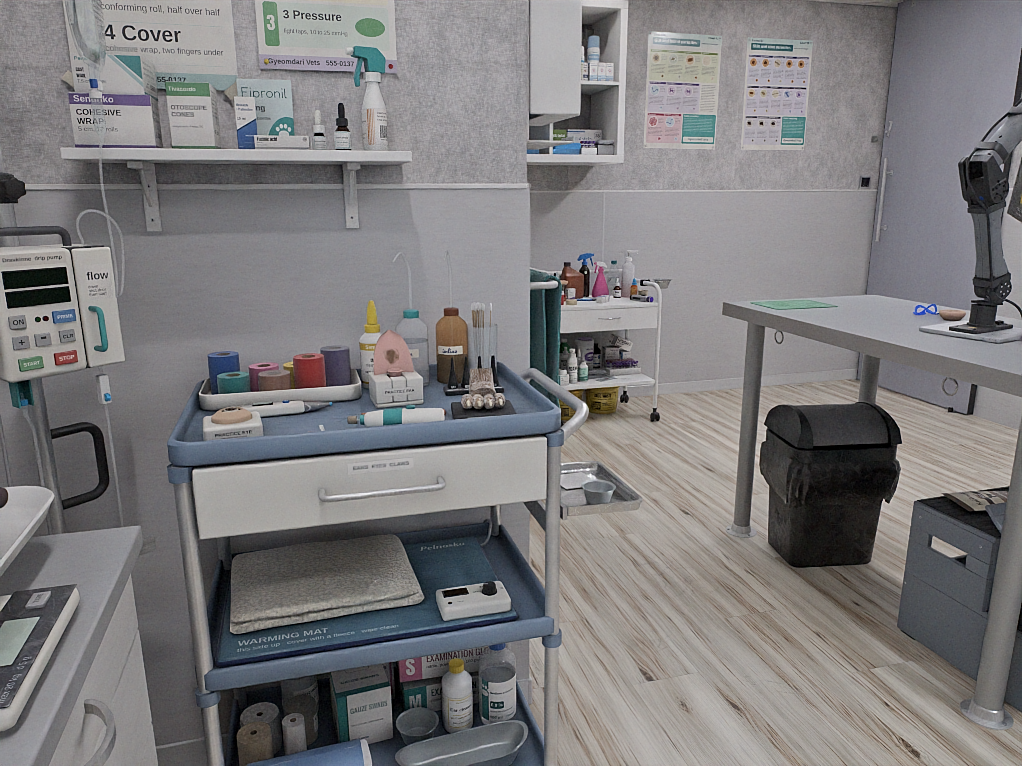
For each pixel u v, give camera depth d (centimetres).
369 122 137.0
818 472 241.8
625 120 428.6
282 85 137.5
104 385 113.6
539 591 140.2
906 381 466.7
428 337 158.8
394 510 117.6
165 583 155.9
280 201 144.6
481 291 159.6
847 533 252.3
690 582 245.7
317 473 112.8
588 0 369.4
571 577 249.2
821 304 260.5
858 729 177.9
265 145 132.2
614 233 442.3
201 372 148.1
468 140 152.0
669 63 427.5
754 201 462.2
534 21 151.6
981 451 368.6
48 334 104.1
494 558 157.4
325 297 151.2
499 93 151.5
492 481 121.0
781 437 267.1
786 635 215.9
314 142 137.9
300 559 145.7
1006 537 170.6
